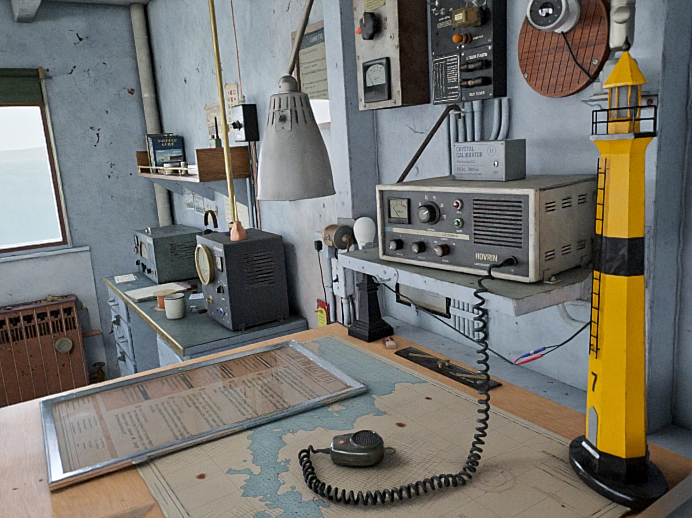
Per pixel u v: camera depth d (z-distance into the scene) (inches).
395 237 45.99
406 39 56.83
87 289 140.94
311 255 87.04
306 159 46.18
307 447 42.49
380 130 67.37
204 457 42.16
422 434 43.20
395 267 44.94
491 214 39.18
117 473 41.18
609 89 32.51
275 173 46.31
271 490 37.61
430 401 48.36
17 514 37.44
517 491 35.83
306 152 46.19
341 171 68.52
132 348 119.29
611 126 32.58
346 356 59.50
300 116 46.41
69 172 135.67
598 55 42.38
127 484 39.76
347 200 68.42
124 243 144.09
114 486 39.64
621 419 34.31
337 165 69.06
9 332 128.60
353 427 44.92
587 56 43.09
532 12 40.27
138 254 130.95
